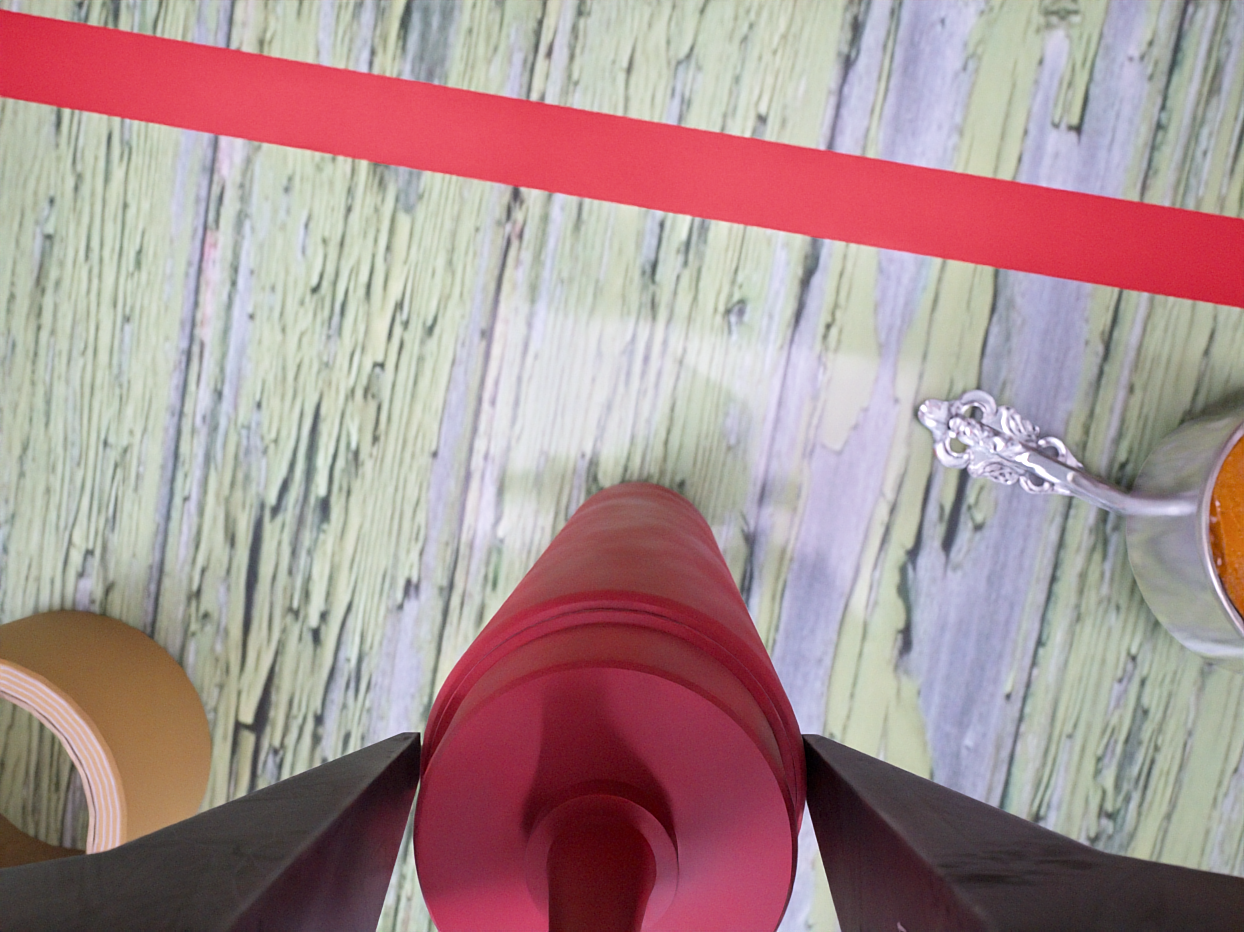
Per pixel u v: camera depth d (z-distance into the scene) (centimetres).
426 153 25.2
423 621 26.5
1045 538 25.5
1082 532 25.5
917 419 25.4
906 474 25.5
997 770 26.2
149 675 25.4
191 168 25.5
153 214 25.7
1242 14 24.1
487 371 25.7
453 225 25.4
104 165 25.6
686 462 25.7
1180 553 22.0
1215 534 21.5
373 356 25.8
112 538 26.6
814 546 25.8
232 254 25.7
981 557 25.7
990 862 6.7
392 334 25.7
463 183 25.3
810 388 25.4
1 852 26.5
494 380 25.7
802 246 25.1
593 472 25.9
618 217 25.2
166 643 26.9
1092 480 24.8
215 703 27.0
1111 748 26.0
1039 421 25.3
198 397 26.1
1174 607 23.0
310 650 26.7
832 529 25.8
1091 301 24.9
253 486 26.3
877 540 25.7
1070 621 25.7
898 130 24.7
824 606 26.0
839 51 24.5
